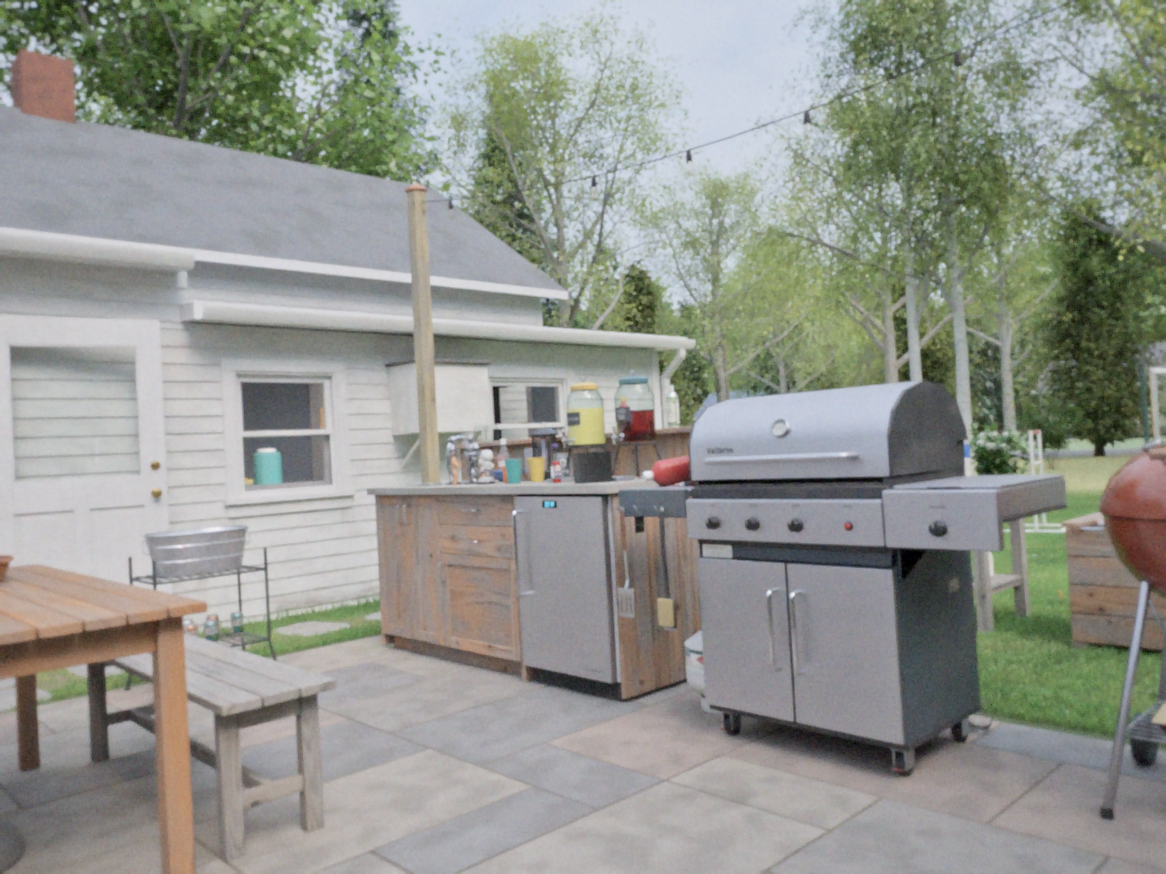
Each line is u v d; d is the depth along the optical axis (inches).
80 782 122.22
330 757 126.98
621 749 123.45
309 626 232.04
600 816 101.20
